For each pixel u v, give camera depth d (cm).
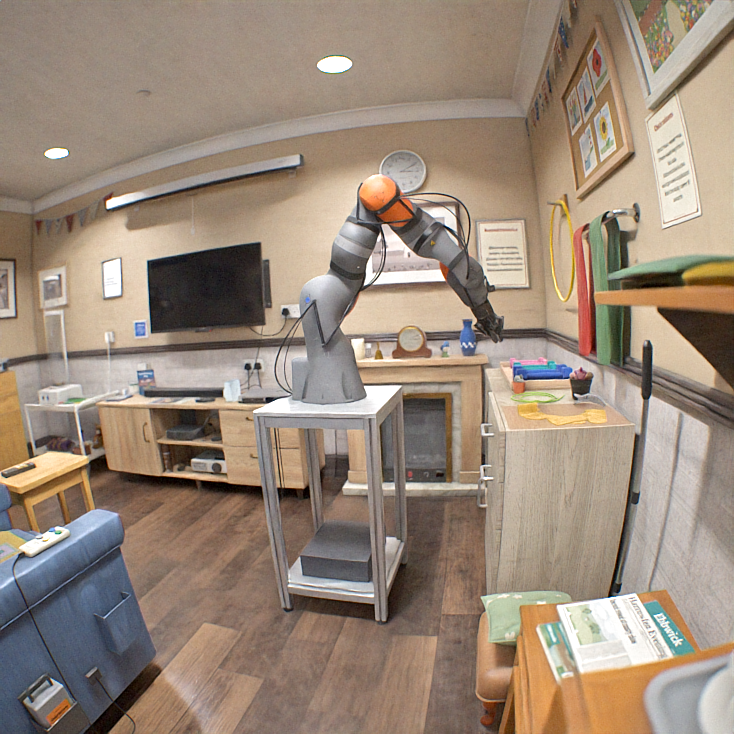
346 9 151.9
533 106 214.3
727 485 65.9
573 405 146.3
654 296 49.0
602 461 120.0
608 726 26.5
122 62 163.5
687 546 79.5
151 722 95.3
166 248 320.6
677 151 76.8
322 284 154.4
